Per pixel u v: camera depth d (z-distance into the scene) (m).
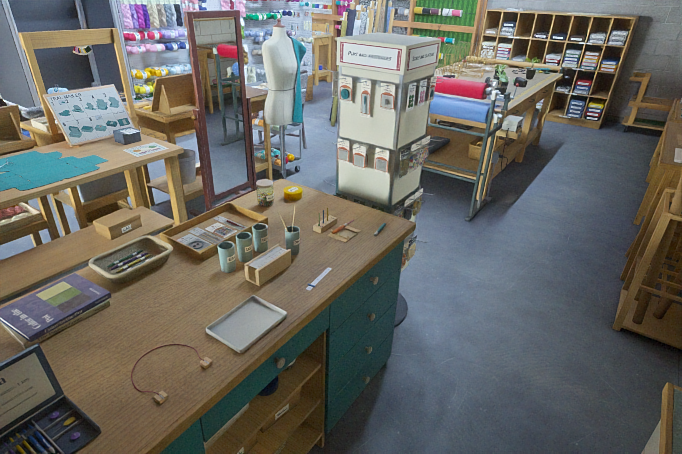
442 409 2.173
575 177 4.904
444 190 4.480
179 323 1.343
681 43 6.172
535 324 2.744
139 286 1.495
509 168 5.082
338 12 8.528
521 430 2.088
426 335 2.623
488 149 3.818
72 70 4.274
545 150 5.684
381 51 1.923
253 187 3.795
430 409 2.170
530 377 2.371
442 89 3.597
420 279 3.117
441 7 7.415
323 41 8.483
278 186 2.251
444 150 4.886
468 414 2.153
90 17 4.137
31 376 1.020
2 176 2.327
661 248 2.471
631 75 6.618
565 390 2.305
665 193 2.663
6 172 2.374
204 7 5.115
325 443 1.993
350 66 2.040
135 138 2.860
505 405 2.208
